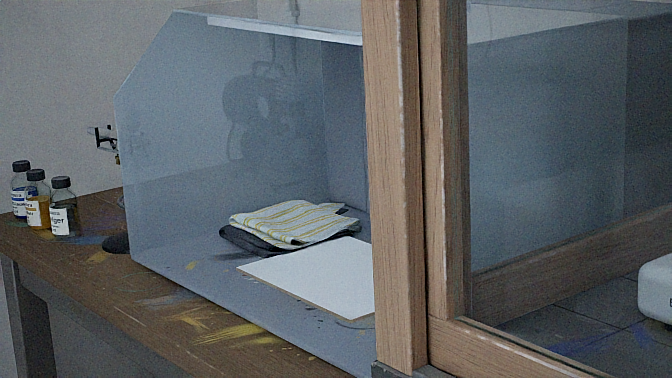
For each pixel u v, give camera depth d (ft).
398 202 2.703
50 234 5.257
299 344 3.783
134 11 6.130
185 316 4.162
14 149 5.852
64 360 6.283
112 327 4.657
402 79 2.601
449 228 2.716
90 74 6.039
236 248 4.792
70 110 6.007
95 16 5.991
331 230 4.833
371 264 4.463
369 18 2.641
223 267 4.561
